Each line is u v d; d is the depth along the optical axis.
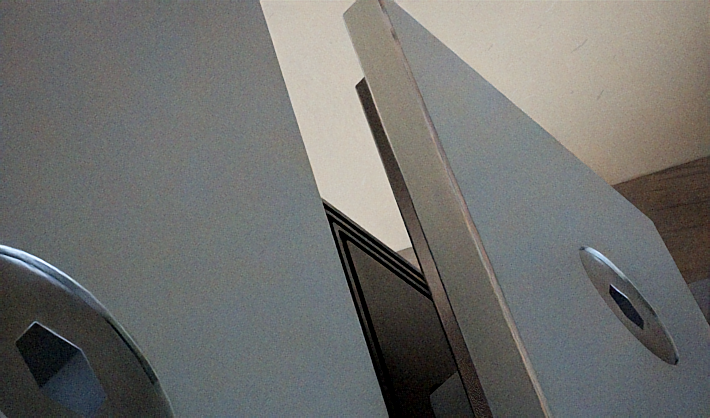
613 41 0.234
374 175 0.235
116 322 0.075
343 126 0.232
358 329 0.095
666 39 0.235
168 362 0.076
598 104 0.236
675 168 0.248
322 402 0.085
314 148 0.232
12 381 0.066
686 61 0.236
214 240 0.088
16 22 0.087
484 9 0.229
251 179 0.097
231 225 0.091
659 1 0.233
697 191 0.250
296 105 0.230
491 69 0.232
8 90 0.082
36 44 0.087
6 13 0.087
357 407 0.088
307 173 0.105
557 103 0.235
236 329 0.083
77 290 0.074
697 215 0.251
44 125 0.082
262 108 0.107
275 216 0.096
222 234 0.089
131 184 0.085
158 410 0.073
